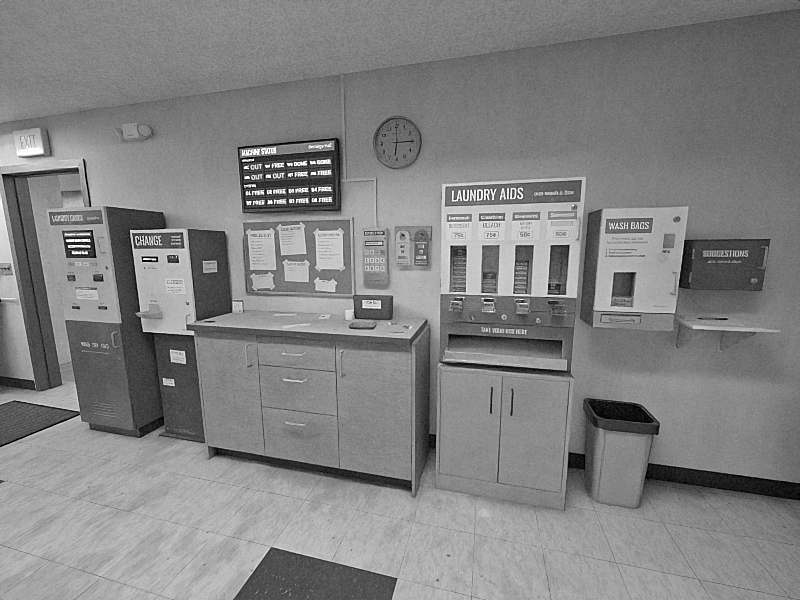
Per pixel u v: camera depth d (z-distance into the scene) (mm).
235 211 2449
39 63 1974
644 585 1382
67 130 2724
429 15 1580
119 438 2471
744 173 1686
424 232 2089
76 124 2692
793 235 1675
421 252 2113
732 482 1907
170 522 1711
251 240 2430
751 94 1633
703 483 1945
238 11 1548
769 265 1717
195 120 2417
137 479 2031
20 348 3283
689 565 1468
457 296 1810
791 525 1676
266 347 1964
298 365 1928
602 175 1840
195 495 1897
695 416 1906
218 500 1859
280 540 1603
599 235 1685
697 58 1663
